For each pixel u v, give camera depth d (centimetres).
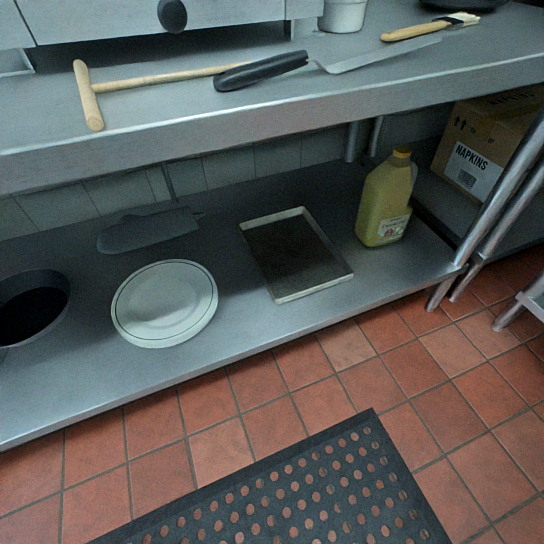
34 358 75.7
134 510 76.6
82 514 76.2
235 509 76.0
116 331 80.3
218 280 91.0
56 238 103.0
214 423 89.5
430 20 55.4
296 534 73.5
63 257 97.4
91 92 31.9
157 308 81.7
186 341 78.4
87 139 28.6
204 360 75.1
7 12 33.1
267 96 33.8
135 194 114.5
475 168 109.0
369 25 53.5
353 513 75.4
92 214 113.4
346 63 39.4
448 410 91.2
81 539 73.2
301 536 72.7
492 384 95.9
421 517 74.8
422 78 37.9
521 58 41.8
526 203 81.2
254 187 120.5
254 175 128.9
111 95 34.4
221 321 82.1
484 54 42.7
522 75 43.8
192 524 74.3
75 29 35.9
